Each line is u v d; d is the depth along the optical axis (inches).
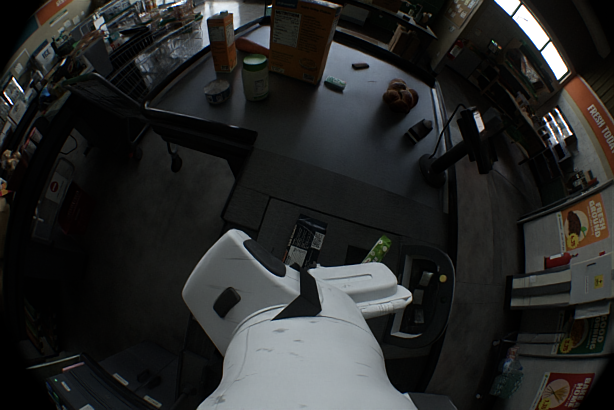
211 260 3.73
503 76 105.74
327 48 18.20
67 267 19.85
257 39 26.50
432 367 11.93
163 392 13.94
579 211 28.98
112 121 32.01
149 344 25.26
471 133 13.82
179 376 8.30
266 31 28.29
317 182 17.75
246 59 15.84
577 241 27.41
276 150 18.57
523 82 92.34
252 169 16.97
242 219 15.23
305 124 20.46
